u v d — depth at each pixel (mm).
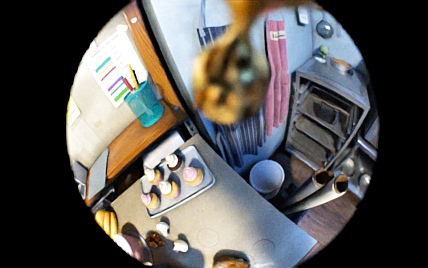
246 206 300
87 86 176
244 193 329
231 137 551
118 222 284
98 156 279
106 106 254
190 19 239
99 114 243
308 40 698
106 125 276
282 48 471
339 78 469
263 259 169
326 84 475
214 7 247
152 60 285
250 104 51
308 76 553
